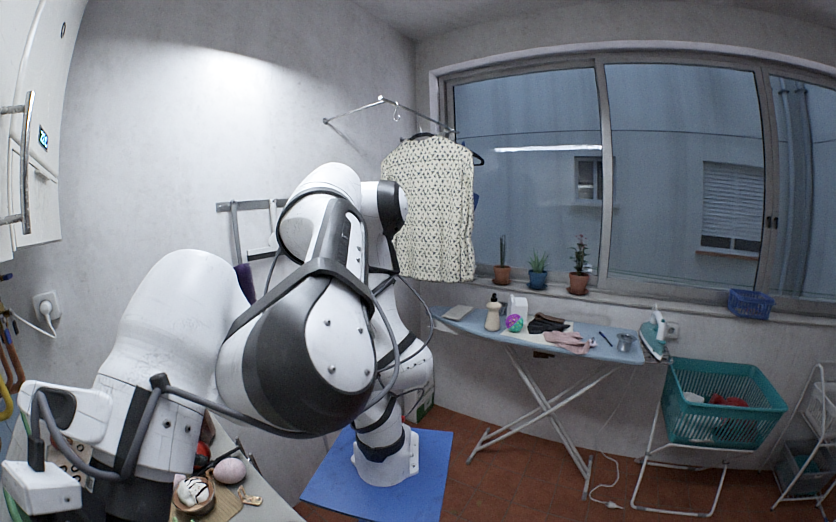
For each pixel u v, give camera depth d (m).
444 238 1.174
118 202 0.533
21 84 0.102
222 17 0.647
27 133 0.113
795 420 0.557
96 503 0.061
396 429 0.579
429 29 1.409
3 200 0.109
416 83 1.634
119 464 0.083
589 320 1.317
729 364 0.858
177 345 0.149
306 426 0.149
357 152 1.311
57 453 0.288
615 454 1.274
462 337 1.779
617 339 1.053
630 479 1.062
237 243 0.830
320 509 1.090
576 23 1.034
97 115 0.427
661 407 1.107
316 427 0.153
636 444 1.195
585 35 1.030
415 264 1.257
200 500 0.338
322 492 0.544
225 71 0.725
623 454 1.244
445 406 1.959
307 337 0.157
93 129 0.428
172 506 0.330
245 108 0.822
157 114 0.579
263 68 0.839
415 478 0.603
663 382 1.100
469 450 1.529
